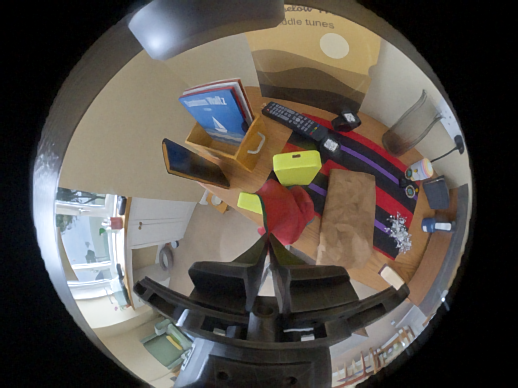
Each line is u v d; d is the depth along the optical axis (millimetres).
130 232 661
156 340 622
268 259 952
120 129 320
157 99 399
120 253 669
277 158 155
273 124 310
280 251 76
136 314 687
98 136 228
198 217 1281
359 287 611
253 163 296
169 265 1301
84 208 445
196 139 319
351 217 206
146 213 767
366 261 178
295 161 146
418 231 119
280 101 311
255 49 174
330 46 91
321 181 249
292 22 70
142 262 1182
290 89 258
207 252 1187
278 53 166
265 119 322
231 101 162
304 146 272
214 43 185
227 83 145
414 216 134
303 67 176
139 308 821
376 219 188
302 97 262
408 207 148
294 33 98
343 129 232
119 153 370
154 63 247
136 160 475
